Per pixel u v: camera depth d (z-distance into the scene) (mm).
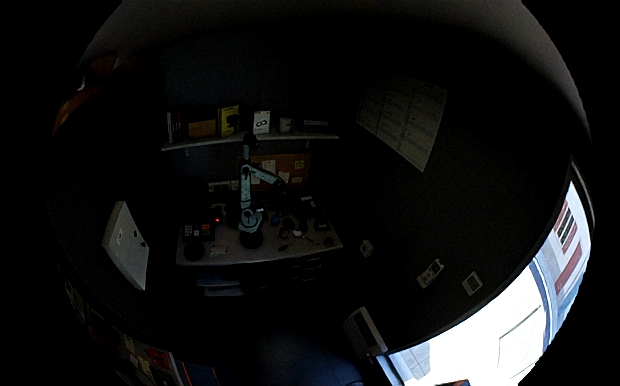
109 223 313
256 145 1024
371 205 1122
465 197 549
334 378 1017
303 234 1475
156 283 637
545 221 193
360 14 537
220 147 1324
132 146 547
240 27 816
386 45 773
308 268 1513
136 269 416
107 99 208
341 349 1307
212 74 970
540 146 204
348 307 1455
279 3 463
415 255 799
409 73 696
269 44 987
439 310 608
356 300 1326
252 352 1134
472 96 439
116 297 209
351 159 1287
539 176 226
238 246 1267
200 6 281
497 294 383
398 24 529
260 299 1640
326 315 1618
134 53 370
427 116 668
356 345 1128
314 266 1522
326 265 1575
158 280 676
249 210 1134
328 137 1309
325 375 1044
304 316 1578
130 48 242
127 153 502
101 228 255
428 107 653
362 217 1219
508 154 351
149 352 250
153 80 605
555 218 159
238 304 1528
